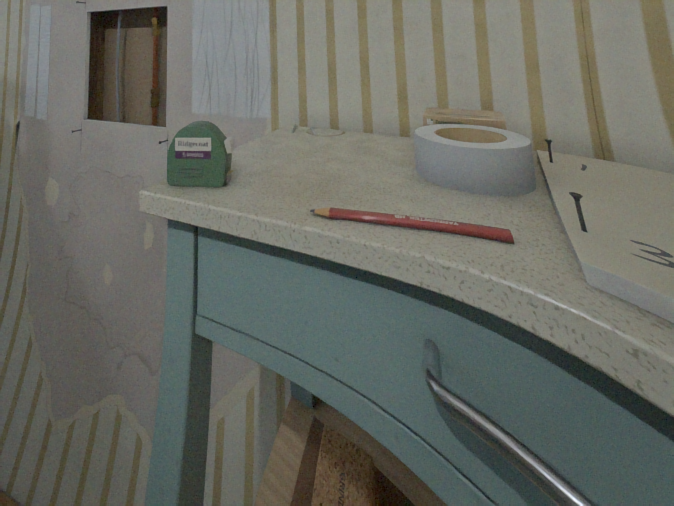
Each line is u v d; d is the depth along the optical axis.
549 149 0.519
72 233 1.109
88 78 1.147
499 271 0.309
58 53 1.200
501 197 0.438
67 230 1.119
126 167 1.035
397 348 0.357
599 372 0.305
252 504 0.814
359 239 0.351
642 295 0.301
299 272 0.401
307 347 0.393
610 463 0.307
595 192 0.433
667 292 0.300
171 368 0.462
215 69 0.925
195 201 0.438
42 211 1.174
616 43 0.594
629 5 0.591
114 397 0.983
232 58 0.905
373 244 0.344
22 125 1.254
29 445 1.078
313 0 0.820
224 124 0.903
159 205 0.458
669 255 0.342
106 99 1.215
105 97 1.218
